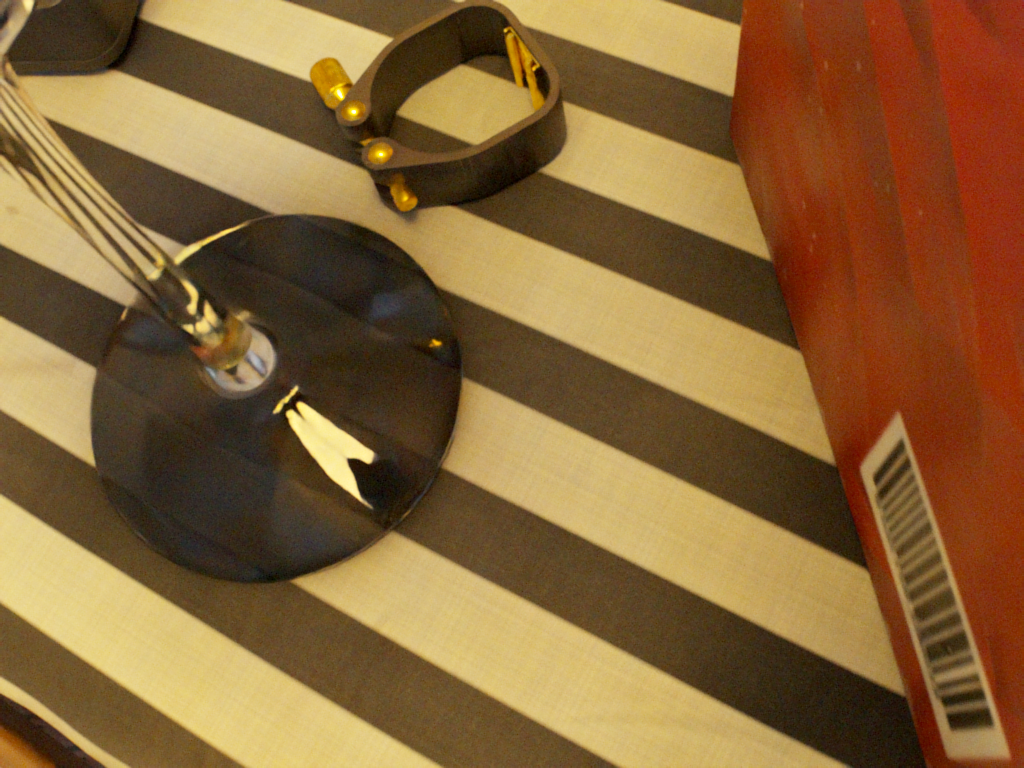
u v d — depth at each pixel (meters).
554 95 0.181
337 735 0.165
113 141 0.211
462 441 0.180
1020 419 0.093
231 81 0.212
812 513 0.167
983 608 0.113
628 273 0.185
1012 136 0.082
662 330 0.181
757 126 0.167
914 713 0.152
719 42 0.198
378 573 0.174
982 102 0.086
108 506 0.184
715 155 0.190
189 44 0.217
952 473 0.114
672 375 0.178
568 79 0.200
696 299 0.182
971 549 0.113
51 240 0.205
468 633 0.168
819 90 0.130
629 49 0.200
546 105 0.181
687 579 0.167
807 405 0.173
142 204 0.205
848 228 0.132
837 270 0.142
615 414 0.177
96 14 0.204
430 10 0.210
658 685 0.162
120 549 0.181
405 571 0.173
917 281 0.112
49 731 0.962
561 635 0.166
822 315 0.155
